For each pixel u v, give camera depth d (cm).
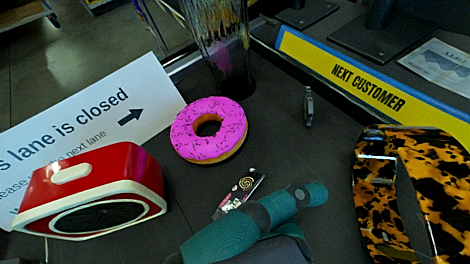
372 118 26.1
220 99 30.3
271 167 27.0
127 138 31.8
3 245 27.8
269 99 33.3
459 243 10.8
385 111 26.0
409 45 33.2
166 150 31.4
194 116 29.9
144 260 23.6
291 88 33.7
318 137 28.1
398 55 33.4
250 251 9.9
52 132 27.4
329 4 43.3
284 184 25.5
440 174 12.6
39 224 20.5
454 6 32.6
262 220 11.7
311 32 40.7
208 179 27.6
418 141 14.6
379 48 33.9
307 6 44.4
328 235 21.7
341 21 40.9
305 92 28.0
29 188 21.1
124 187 19.3
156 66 30.6
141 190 20.7
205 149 26.2
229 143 26.4
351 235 21.4
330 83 29.5
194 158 26.5
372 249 18.7
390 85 25.0
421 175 12.7
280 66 36.6
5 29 257.5
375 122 26.1
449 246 10.9
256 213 11.8
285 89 33.8
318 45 31.0
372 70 26.3
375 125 18.0
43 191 20.4
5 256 27.0
